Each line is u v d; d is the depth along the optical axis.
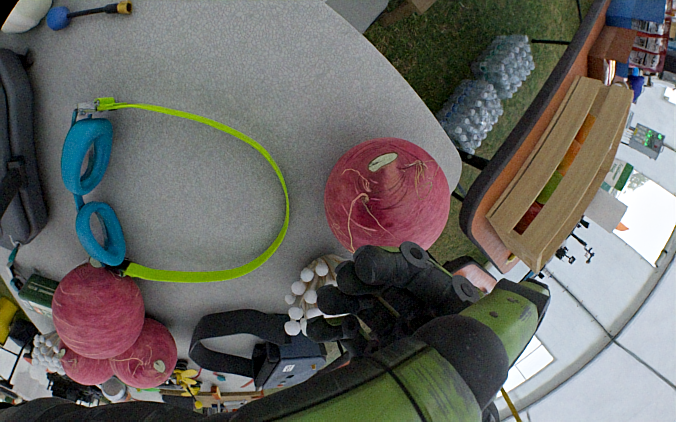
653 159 0.835
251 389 0.474
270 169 0.141
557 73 0.183
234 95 0.097
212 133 0.105
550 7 0.499
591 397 0.833
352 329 0.088
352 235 0.116
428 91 0.809
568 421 0.856
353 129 0.147
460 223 0.342
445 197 0.112
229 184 0.133
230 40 0.072
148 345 0.129
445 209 0.114
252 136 0.120
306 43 0.092
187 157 0.106
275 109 0.115
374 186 0.100
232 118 0.106
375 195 0.102
